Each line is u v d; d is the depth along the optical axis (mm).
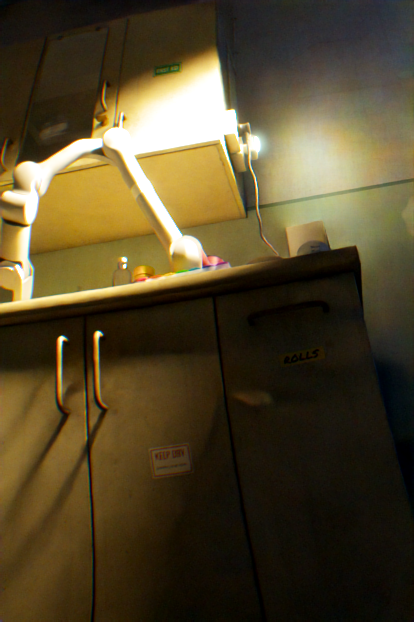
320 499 761
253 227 1687
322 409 844
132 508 723
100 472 749
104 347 872
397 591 685
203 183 1518
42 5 2307
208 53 1575
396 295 1584
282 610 658
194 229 1672
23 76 1510
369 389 867
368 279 1609
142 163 1387
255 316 892
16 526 687
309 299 952
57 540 682
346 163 1841
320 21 2244
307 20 2246
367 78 2066
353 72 2081
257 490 762
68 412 792
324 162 1839
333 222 1711
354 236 1687
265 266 961
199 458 782
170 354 877
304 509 750
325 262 972
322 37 2188
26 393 807
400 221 1724
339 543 723
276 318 928
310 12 2276
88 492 728
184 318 916
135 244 1629
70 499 718
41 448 757
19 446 754
